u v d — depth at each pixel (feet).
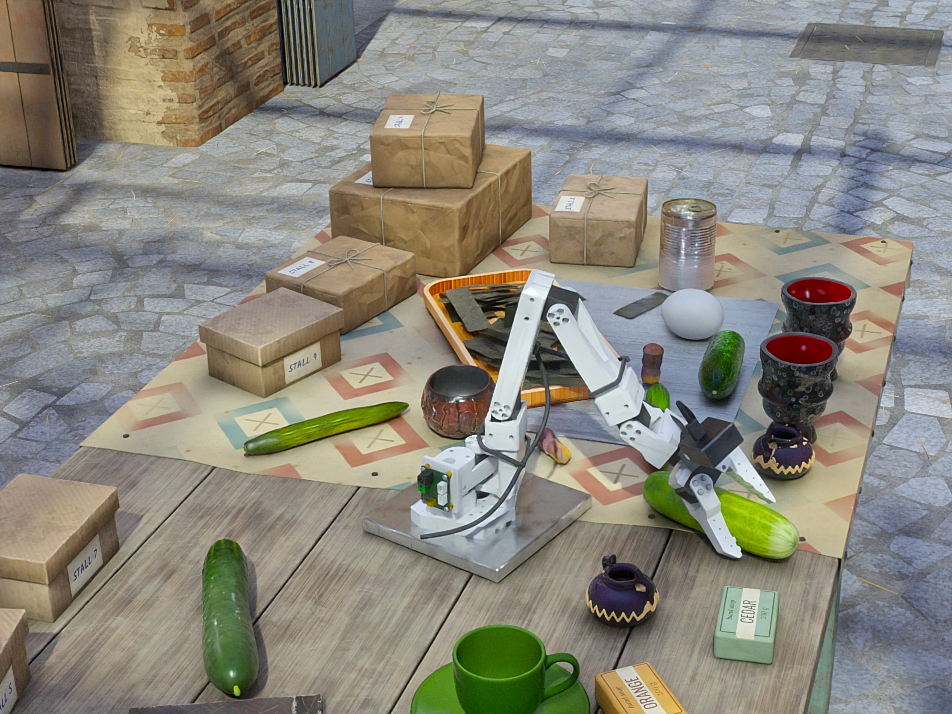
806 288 6.127
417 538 5.079
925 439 10.864
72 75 17.069
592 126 17.274
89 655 4.650
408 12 22.071
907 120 17.207
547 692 4.266
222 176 16.079
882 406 11.329
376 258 6.829
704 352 6.351
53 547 4.756
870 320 6.600
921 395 11.448
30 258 14.219
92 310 13.158
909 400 11.383
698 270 6.823
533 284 4.797
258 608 4.846
